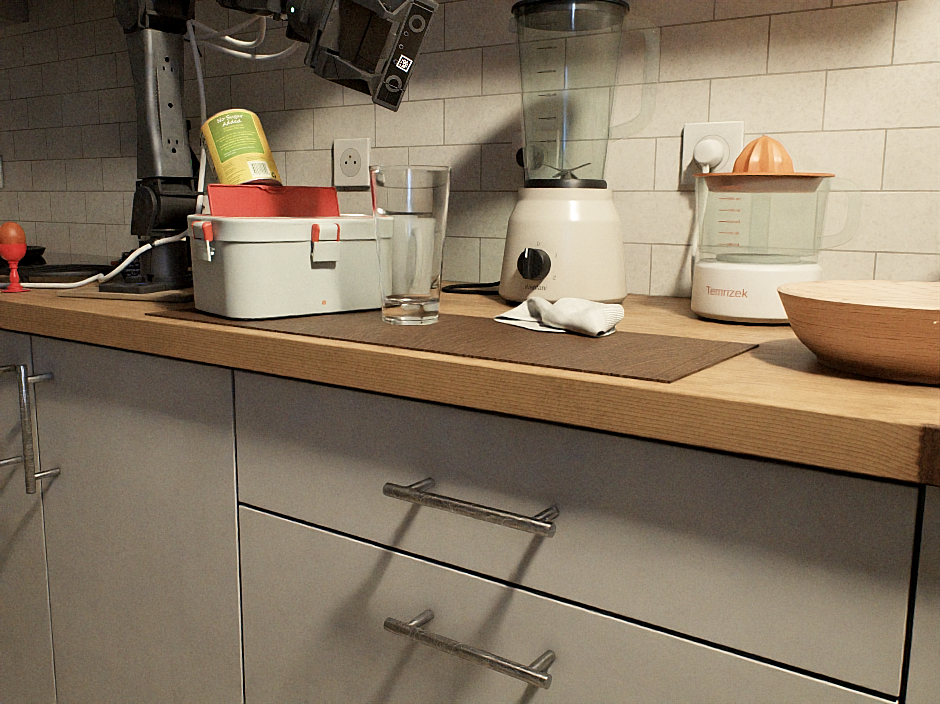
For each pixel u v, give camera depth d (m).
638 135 1.260
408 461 0.806
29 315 1.112
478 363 0.724
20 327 1.128
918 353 0.636
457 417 0.767
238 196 1.024
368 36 0.934
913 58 1.049
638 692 0.698
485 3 1.377
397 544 0.827
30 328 1.114
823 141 1.119
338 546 0.874
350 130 1.569
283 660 0.945
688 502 0.653
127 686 1.131
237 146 1.041
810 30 1.111
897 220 1.081
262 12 1.020
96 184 2.032
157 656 1.083
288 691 0.947
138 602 1.092
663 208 1.252
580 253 1.093
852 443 0.560
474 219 1.441
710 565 0.649
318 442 0.871
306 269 0.975
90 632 1.166
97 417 1.092
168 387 1.001
